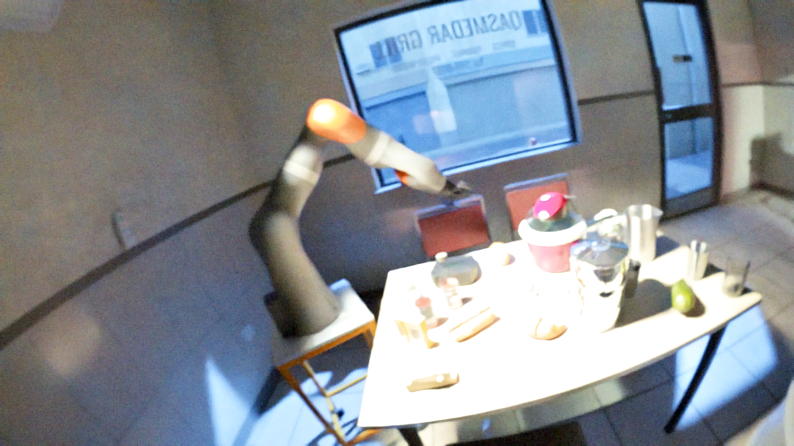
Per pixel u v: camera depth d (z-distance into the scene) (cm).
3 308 33.0
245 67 177.4
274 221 81.2
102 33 75.0
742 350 79.7
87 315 65.5
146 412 75.6
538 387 51.6
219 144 170.3
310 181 87.7
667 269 67.3
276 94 185.3
